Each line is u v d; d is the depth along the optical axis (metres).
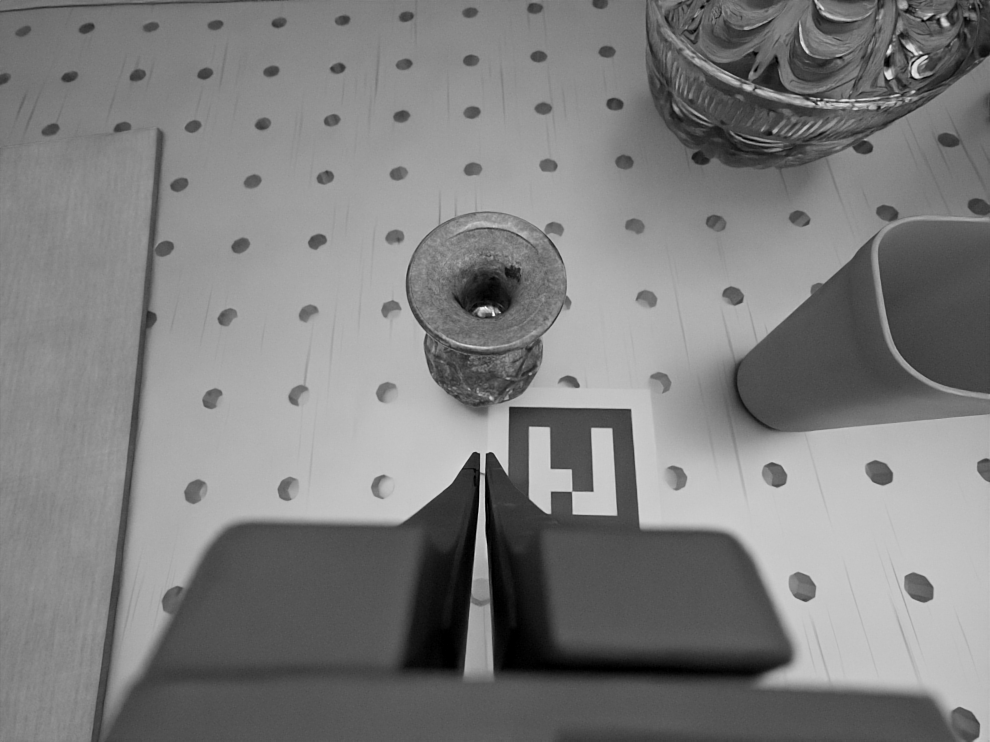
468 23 0.321
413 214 0.269
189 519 0.216
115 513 0.214
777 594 0.195
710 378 0.228
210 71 0.320
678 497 0.210
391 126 0.293
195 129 0.307
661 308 0.242
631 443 0.219
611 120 0.286
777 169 0.268
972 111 0.275
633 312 0.242
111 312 0.251
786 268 0.247
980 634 0.188
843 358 0.145
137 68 0.319
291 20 0.330
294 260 0.262
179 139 0.296
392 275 0.256
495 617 0.095
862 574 0.196
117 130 0.304
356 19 0.327
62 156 0.289
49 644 0.198
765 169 0.269
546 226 0.265
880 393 0.140
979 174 0.261
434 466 0.219
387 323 0.246
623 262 0.252
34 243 0.268
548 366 0.234
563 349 0.236
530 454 0.219
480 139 0.286
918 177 0.262
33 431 0.230
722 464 0.214
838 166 0.267
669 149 0.277
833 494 0.207
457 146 0.285
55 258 0.264
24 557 0.210
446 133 0.289
